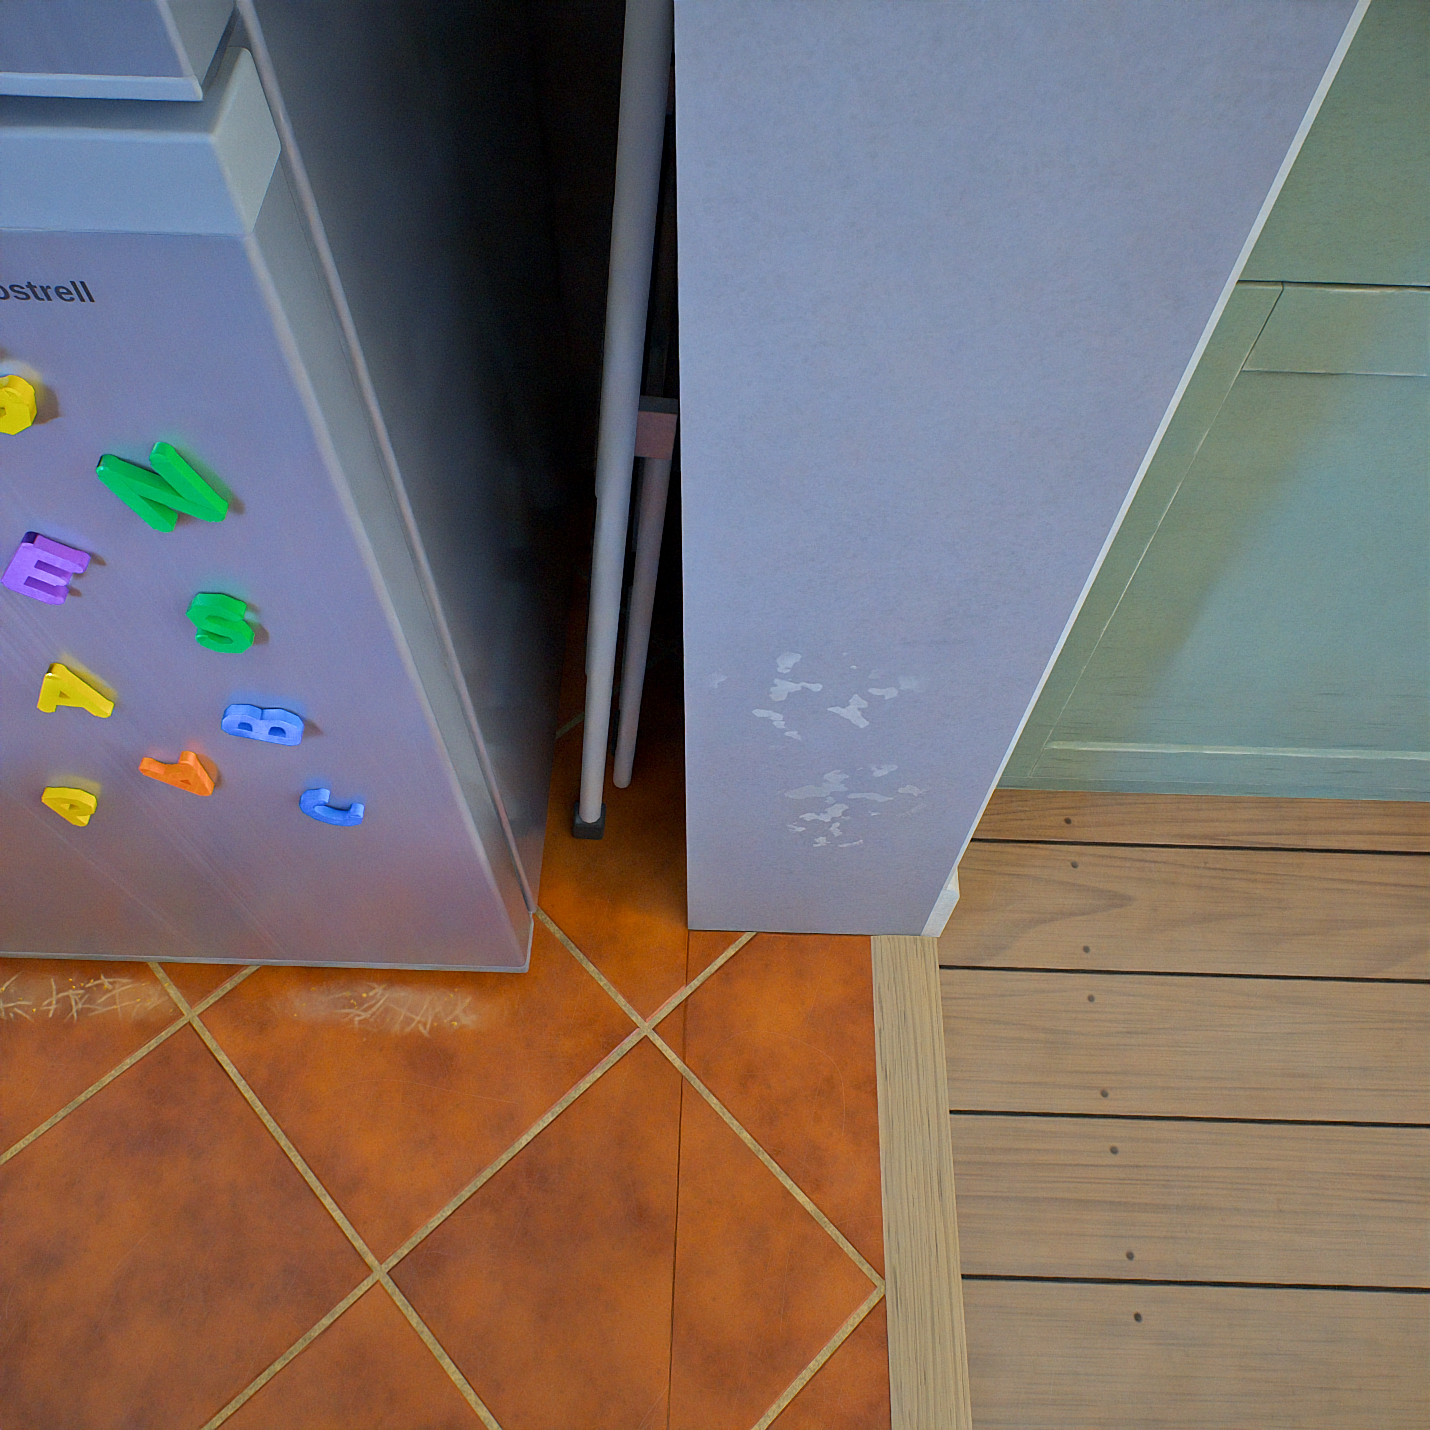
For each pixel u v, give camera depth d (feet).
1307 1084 3.548
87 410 1.558
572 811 3.970
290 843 2.745
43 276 1.374
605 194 3.679
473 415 2.518
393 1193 3.351
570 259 3.890
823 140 1.432
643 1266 3.266
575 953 3.725
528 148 3.094
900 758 2.760
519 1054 3.556
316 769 2.422
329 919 3.167
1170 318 1.648
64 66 1.154
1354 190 1.955
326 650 2.039
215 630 1.947
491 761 2.839
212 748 2.356
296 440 1.597
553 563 3.789
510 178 2.856
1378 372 2.290
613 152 3.556
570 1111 3.474
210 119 1.229
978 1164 3.415
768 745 2.722
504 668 2.975
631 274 1.979
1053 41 1.323
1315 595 2.945
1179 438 2.454
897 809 2.990
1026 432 1.844
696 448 1.893
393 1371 3.126
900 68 1.353
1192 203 1.493
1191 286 1.601
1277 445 2.501
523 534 3.199
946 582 2.178
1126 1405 3.113
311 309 1.520
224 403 1.541
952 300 1.631
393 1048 3.558
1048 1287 3.254
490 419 2.702
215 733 2.302
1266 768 3.665
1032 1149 3.439
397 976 3.672
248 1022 3.591
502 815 3.054
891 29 1.316
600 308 4.060
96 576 1.873
